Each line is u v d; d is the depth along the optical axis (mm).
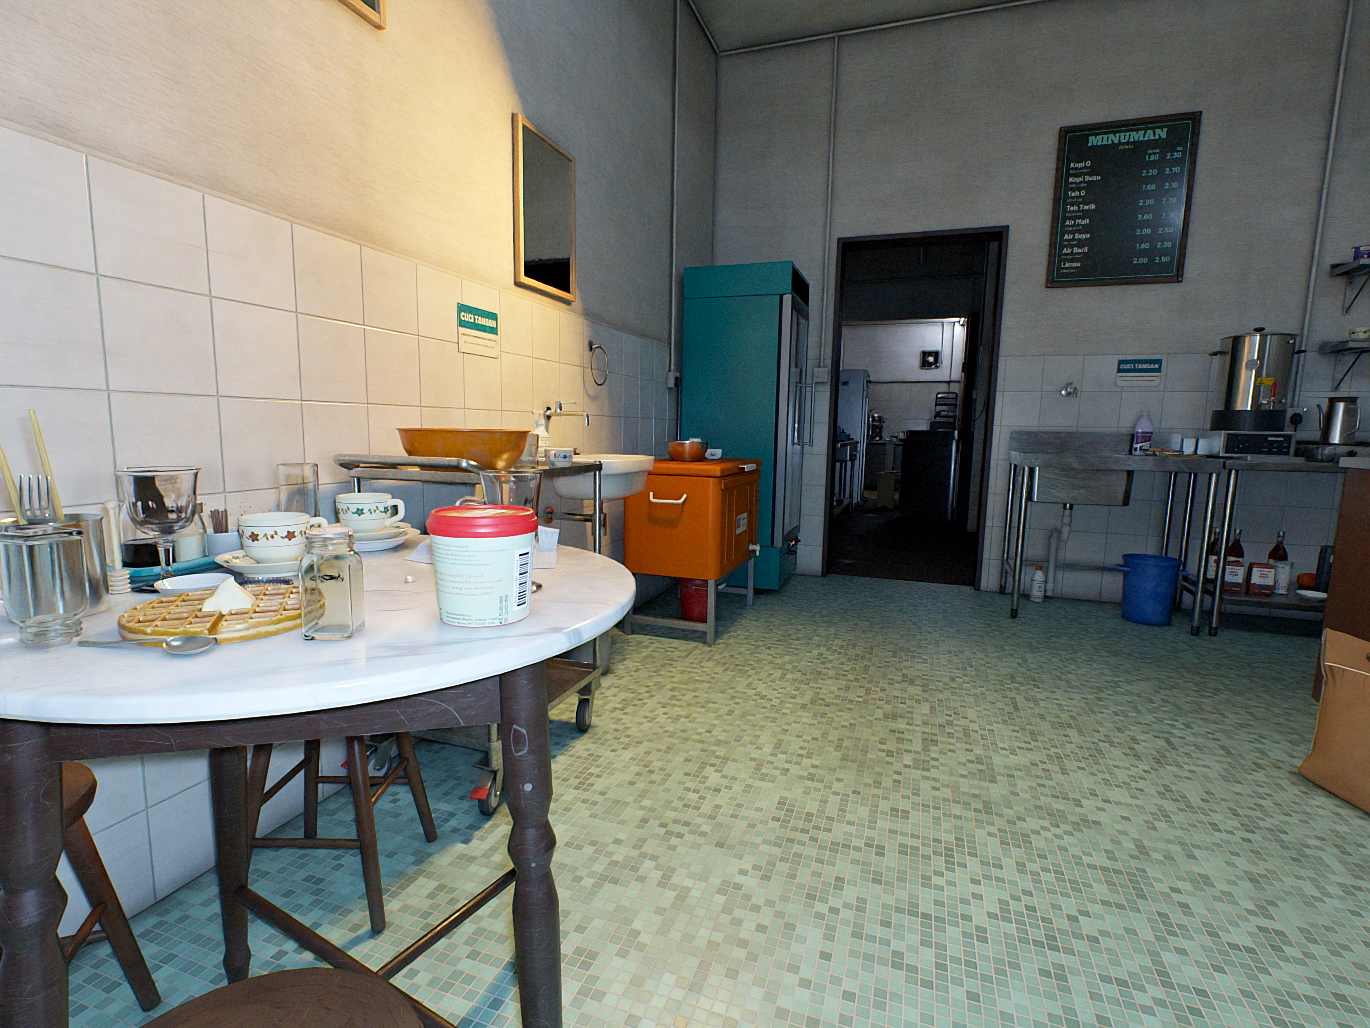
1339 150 3326
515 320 2369
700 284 3784
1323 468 3016
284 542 889
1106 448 3792
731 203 4348
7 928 604
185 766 1376
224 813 1074
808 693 2464
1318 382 3457
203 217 1343
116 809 1260
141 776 1298
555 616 731
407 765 1484
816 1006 1127
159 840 1337
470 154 2096
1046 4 3656
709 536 2912
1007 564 3859
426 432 1618
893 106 3966
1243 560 3472
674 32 3583
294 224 1532
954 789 1821
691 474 2901
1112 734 2174
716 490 2889
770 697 2421
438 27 1931
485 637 655
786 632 3199
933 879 1453
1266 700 2480
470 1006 1115
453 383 2080
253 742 658
